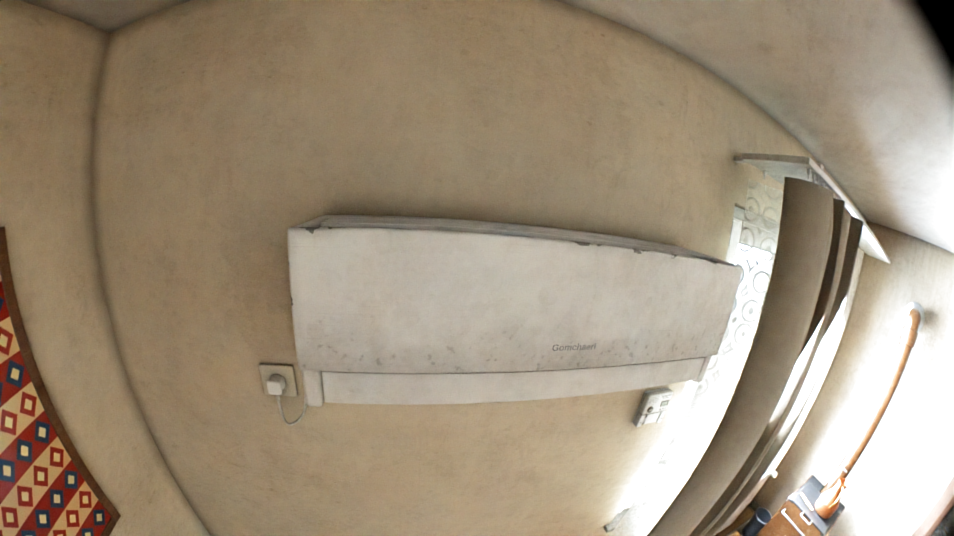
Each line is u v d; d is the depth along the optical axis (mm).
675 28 406
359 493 816
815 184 347
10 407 211
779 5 161
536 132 554
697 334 503
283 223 560
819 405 1194
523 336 452
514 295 429
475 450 797
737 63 412
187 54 406
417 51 480
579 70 513
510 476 855
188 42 396
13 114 159
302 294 397
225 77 444
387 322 422
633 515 975
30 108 197
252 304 604
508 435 792
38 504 207
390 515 866
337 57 467
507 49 491
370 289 405
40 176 285
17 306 255
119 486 495
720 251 691
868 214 696
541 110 539
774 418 546
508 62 501
